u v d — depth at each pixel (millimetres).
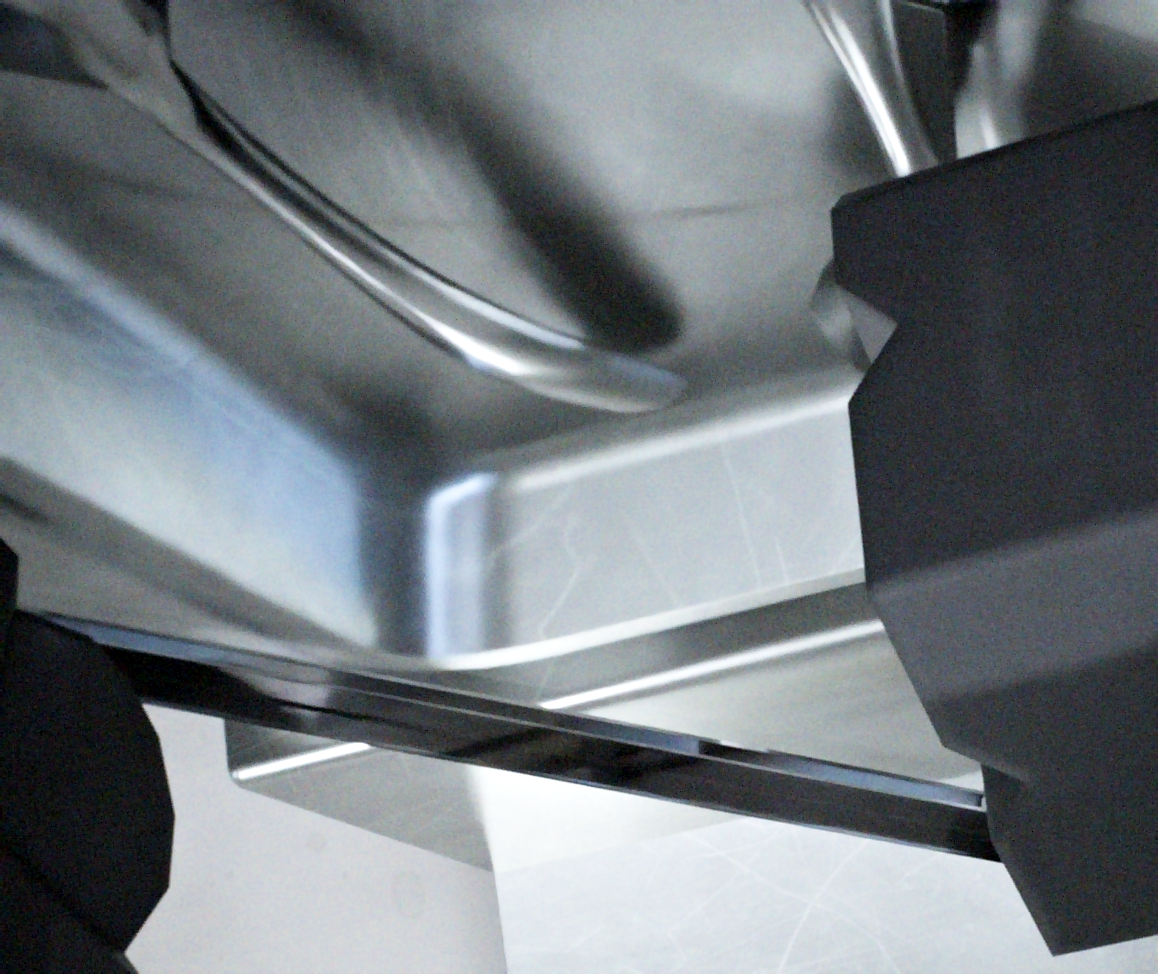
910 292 64
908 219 66
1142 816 67
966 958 531
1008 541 58
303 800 471
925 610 60
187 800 621
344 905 603
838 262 66
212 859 616
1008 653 61
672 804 522
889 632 60
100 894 83
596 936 557
